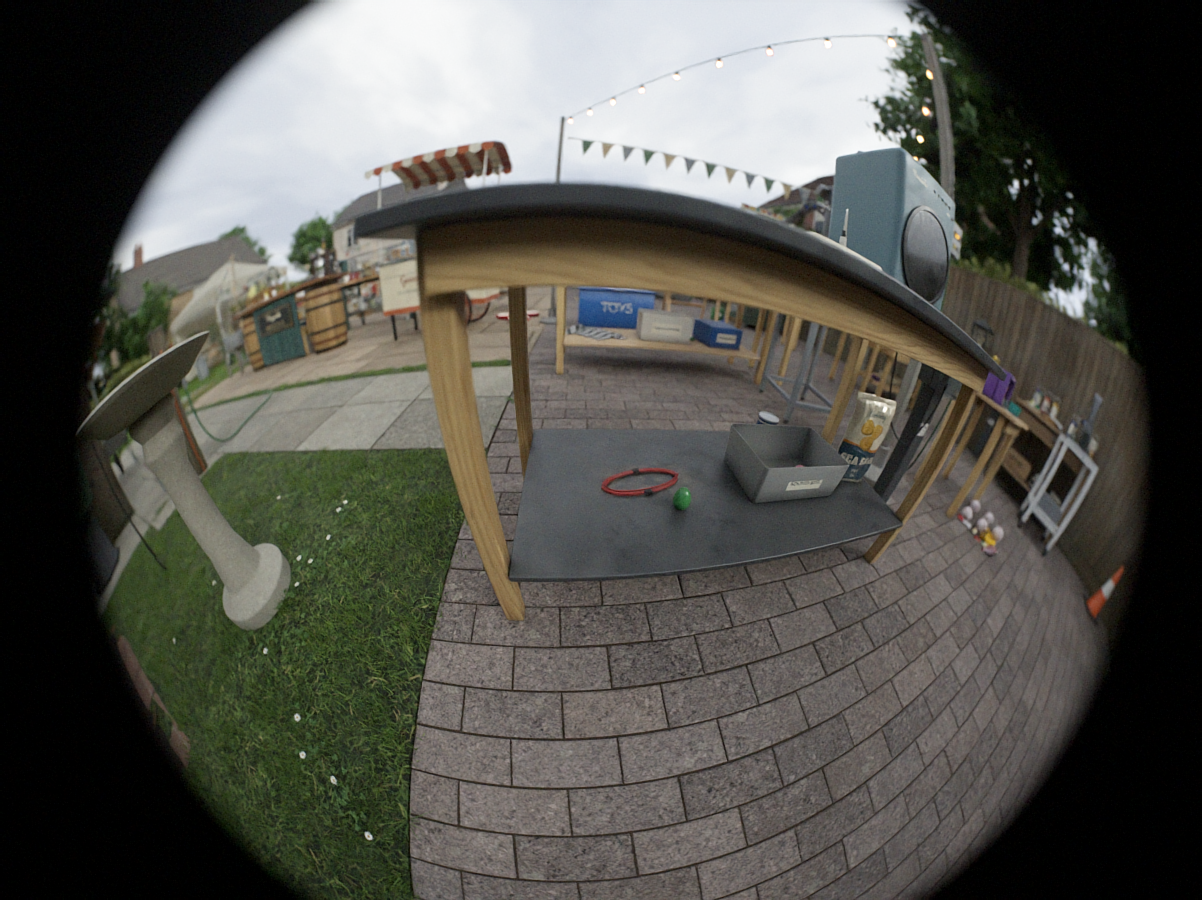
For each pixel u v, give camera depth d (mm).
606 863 191
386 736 309
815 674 484
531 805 278
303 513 709
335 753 227
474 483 369
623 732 417
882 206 346
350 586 563
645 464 777
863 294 252
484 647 532
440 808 228
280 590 446
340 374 1874
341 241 10105
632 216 195
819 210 1071
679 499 620
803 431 809
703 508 655
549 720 425
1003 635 336
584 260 227
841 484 759
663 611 647
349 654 422
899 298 215
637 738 407
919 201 280
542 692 475
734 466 756
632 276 239
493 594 644
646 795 310
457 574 673
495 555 455
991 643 346
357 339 3026
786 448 834
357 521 743
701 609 652
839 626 578
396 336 2715
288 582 492
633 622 621
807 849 148
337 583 556
